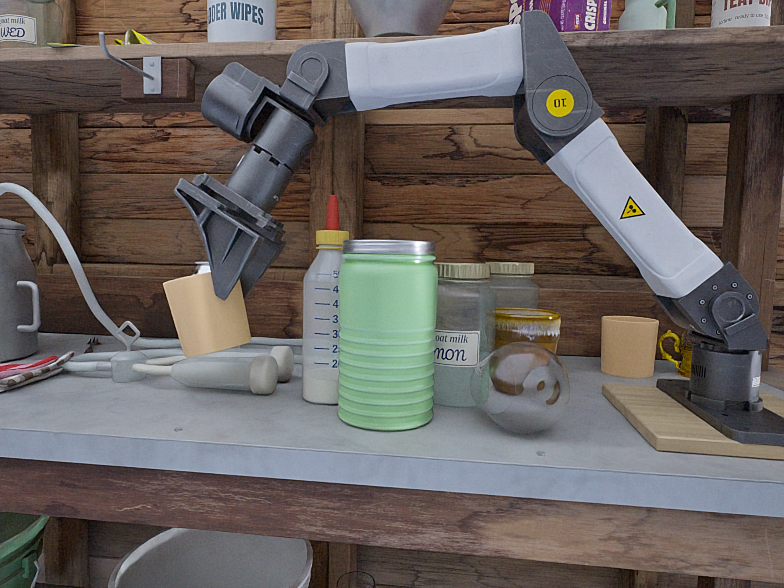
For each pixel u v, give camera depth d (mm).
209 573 867
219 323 539
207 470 472
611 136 512
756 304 507
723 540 456
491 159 1016
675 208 896
